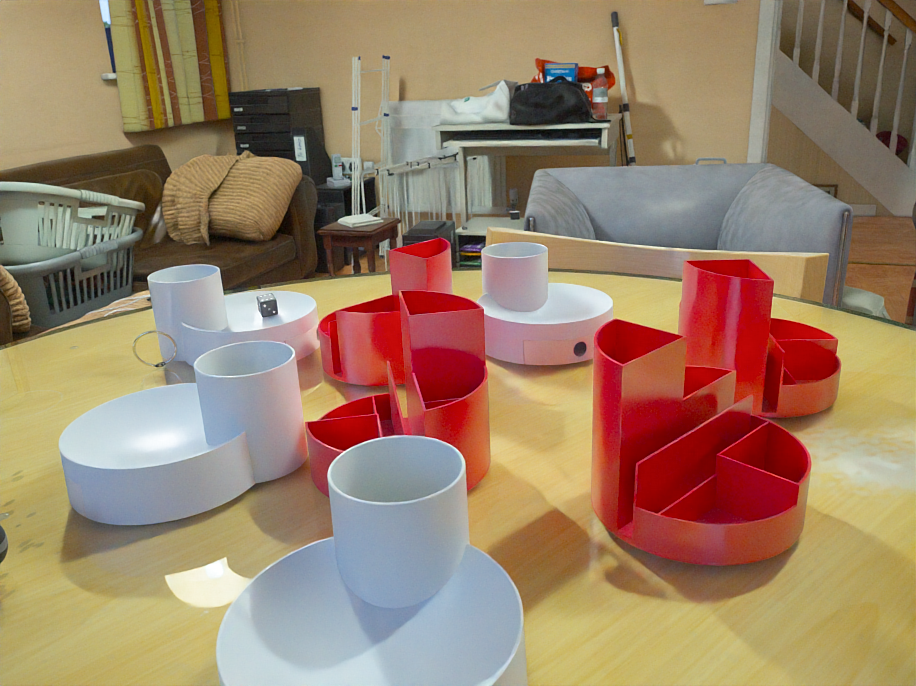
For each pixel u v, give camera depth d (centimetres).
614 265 119.4
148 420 63.2
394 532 39.4
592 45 387.1
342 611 40.8
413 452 46.1
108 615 46.2
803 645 41.5
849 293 267.0
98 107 371.8
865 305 264.0
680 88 380.2
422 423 53.8
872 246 413.1
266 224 348.1
